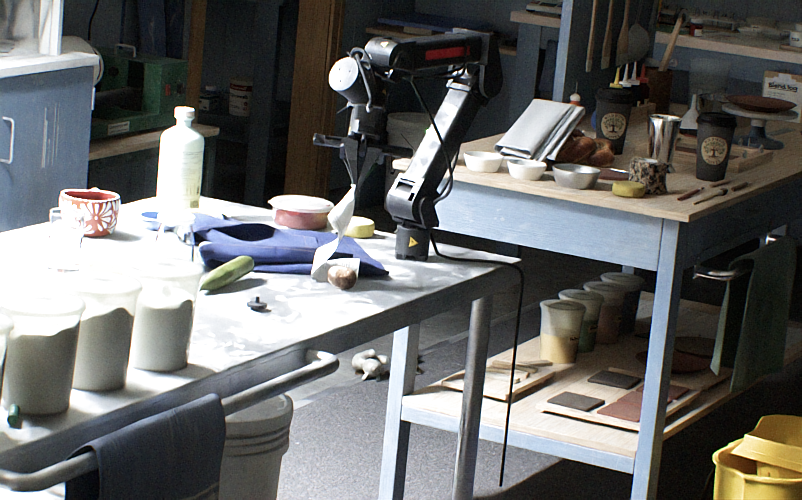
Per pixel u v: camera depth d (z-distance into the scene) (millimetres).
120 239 4161
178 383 3292
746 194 5453
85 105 6375
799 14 8694
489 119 9333
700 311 6693
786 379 7236
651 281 8431
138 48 7650
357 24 8993
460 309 7738
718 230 5408
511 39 8851
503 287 4255
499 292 8033
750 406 6888
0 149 6061
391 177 9191
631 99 5749
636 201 5206
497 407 5526
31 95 6142
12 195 6145
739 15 8800
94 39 7413
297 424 6284
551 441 5378
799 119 7996
